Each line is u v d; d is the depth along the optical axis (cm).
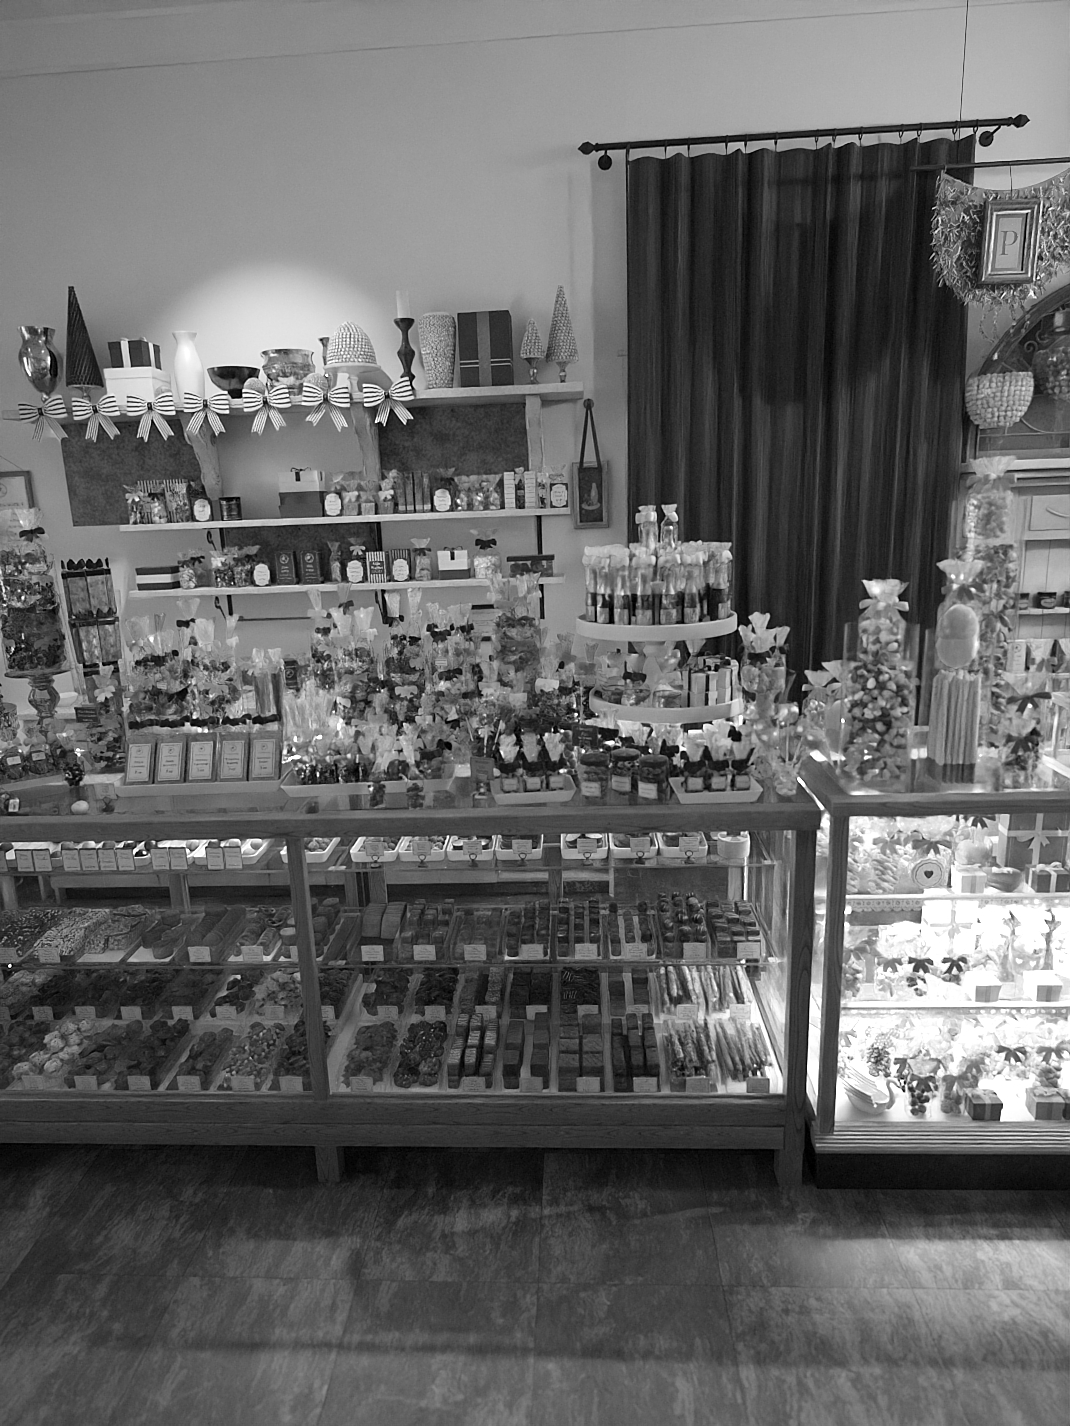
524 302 378.6
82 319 373.9
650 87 357.1
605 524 396.2
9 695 433.3
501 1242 208.8
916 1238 205.1
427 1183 228.0
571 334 365.8
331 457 398.2
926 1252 201.3
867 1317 186.0
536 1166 232.3
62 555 415.6
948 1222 209.2
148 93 368.0
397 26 353.7
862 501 378.2
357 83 362.8
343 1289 197.8
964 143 341.2
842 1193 219.2
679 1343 182.0
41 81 369.2
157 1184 231.1
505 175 367.6
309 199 374.0
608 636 216.2
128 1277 203.0
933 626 387.8
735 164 346.2
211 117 368.8
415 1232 212.6
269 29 355.7
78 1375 180.1
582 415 387.9
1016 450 377.0
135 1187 230.4
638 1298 192.7
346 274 380.0
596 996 254.8
